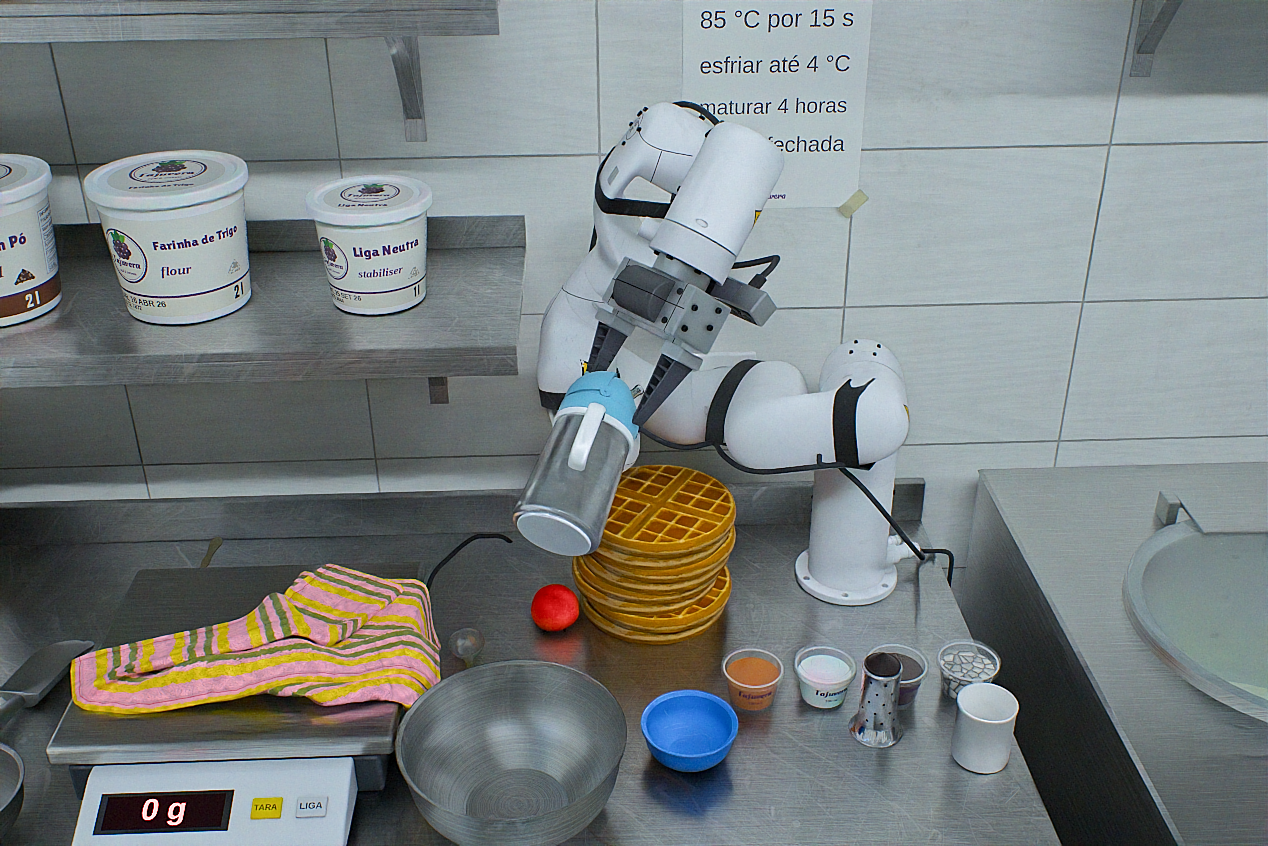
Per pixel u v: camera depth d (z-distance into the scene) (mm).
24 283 1334
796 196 1521
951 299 1595
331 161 1481
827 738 1349
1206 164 1525
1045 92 1476
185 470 1668
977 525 1667
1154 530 1528
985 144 1502
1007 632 1555
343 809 1203
